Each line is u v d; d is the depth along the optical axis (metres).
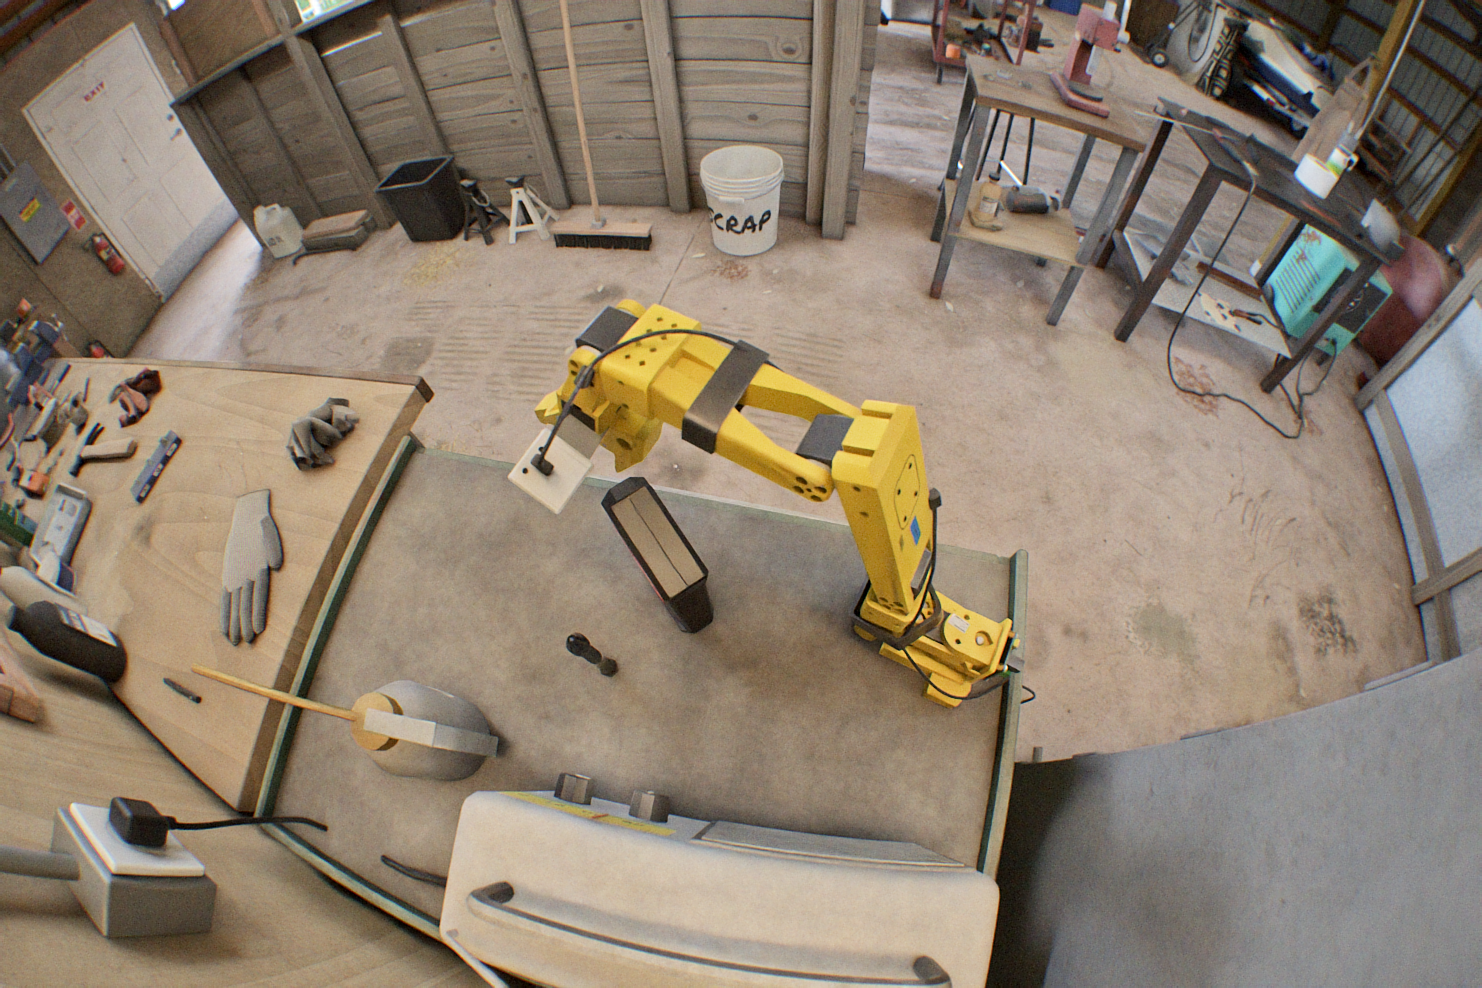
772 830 0.358
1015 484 1.580
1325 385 1.786
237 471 0.618
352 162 2.013
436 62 1.643
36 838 0.129
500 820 0.254
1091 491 1.561
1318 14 3.097
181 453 0.648
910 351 1.825
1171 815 0.262
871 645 0.457
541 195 2.304
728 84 1.686
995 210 1.657
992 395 1.734
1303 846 0.149
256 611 0.505
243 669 0.486
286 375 0.699
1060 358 1.809
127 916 0.141
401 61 1.590
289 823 0.381
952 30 3.107
